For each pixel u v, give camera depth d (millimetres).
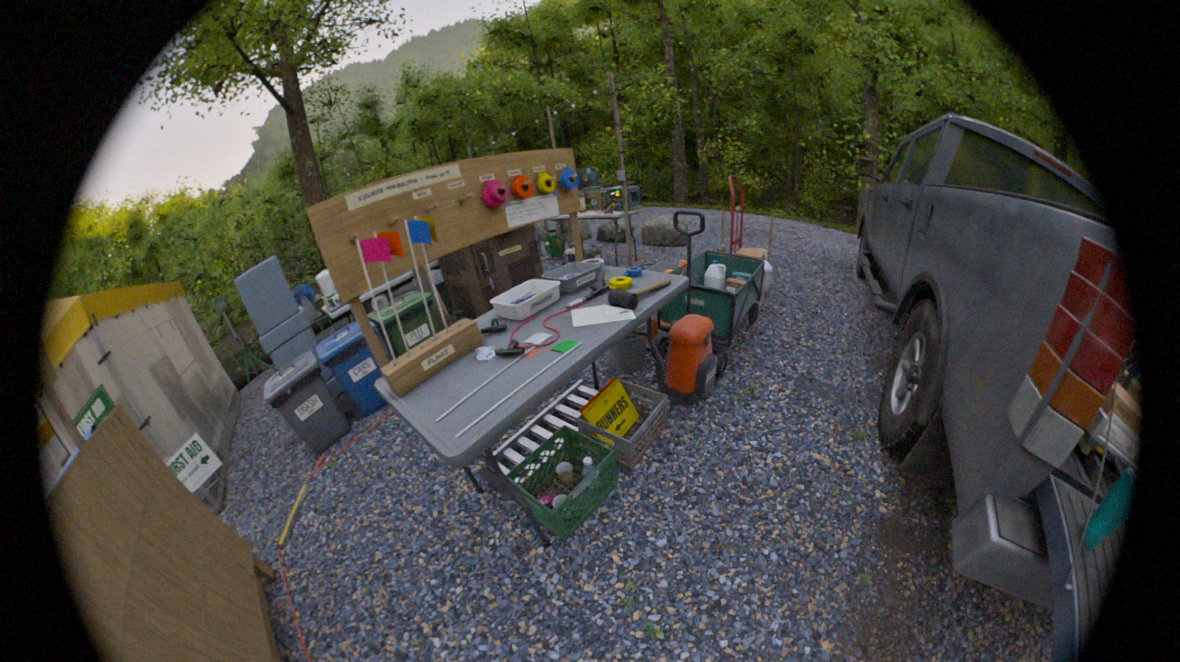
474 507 1393
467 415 745
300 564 1147
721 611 912
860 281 3120
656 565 1100
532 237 2595
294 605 954
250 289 1478
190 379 1607
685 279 1279
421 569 1162
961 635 459
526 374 847
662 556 1128
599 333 973
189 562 471
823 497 1168
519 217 1152
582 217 3563
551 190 1164
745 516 1187
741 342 2214
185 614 312
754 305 2287
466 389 833
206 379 1997
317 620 918
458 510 1394
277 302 1708
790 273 3348
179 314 1639
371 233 747
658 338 2024
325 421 1797
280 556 1167
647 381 1986
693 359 1527
